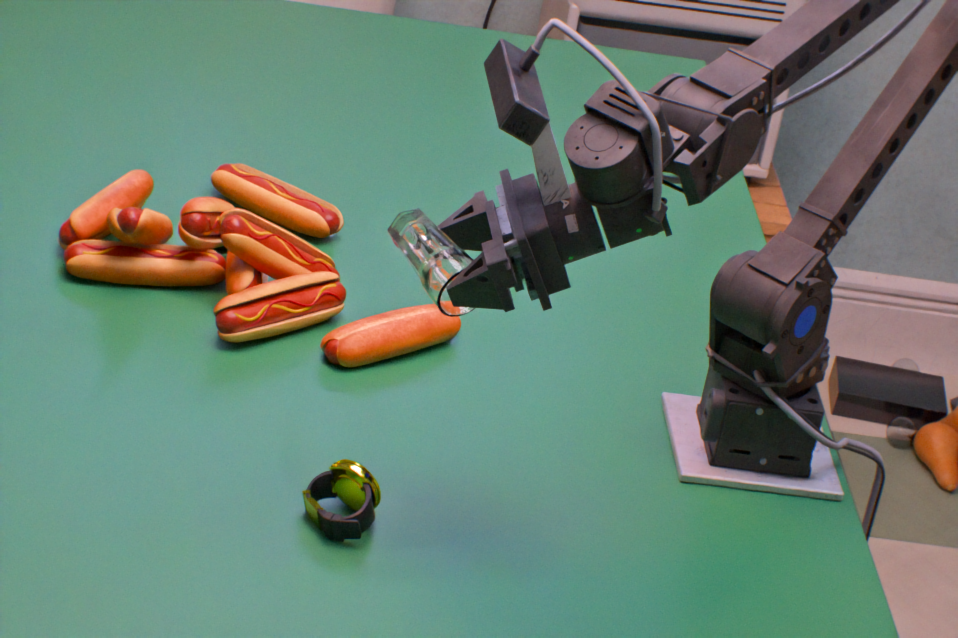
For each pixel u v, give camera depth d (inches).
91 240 96.05
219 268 96.32
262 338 94.21
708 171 79.53
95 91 110.86
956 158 163.30
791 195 164.02
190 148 107.45
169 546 81.34
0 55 112.48
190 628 77.68
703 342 99.93
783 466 91.01
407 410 91.41
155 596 78.83
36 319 92.59
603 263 104.56
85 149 105.64
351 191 106.46
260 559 81.57
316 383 91.99
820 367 90.64
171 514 82.96
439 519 85.45
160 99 111.28
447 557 83.51
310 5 123.90
